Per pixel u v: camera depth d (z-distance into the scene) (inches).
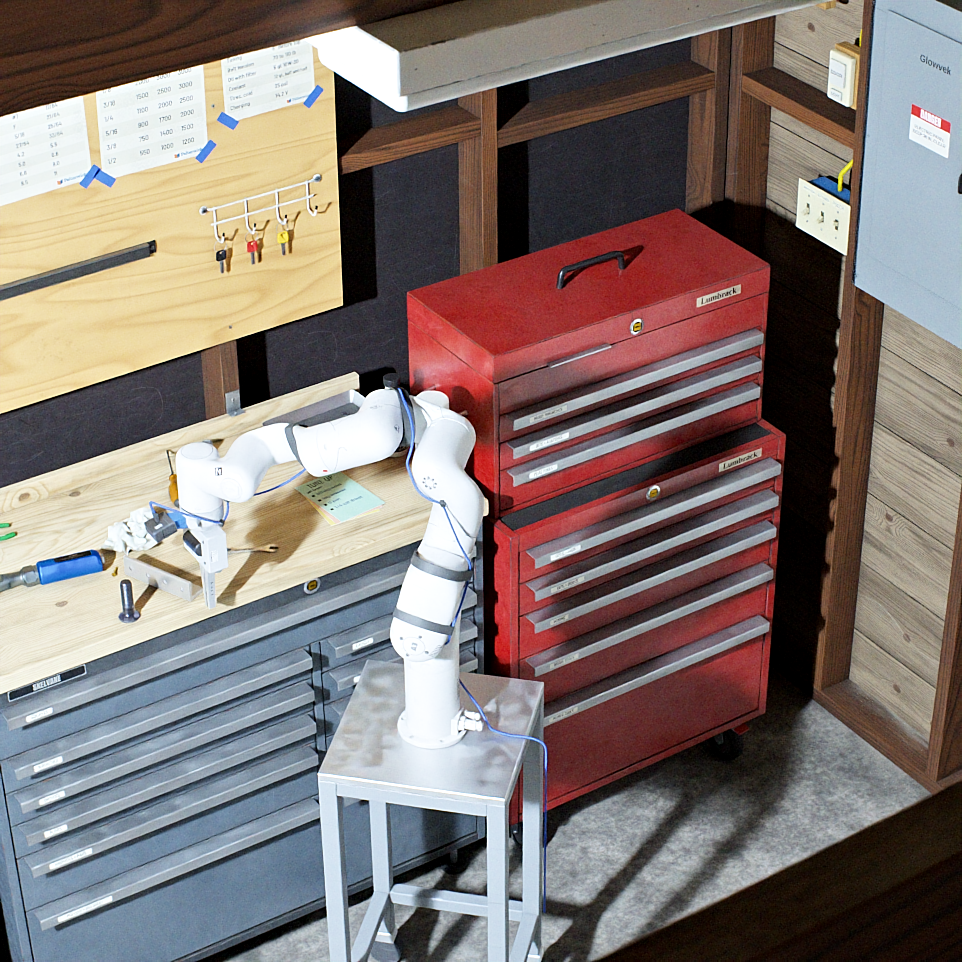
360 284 190.20
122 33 77.42
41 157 163.72
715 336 185.07
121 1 76.84
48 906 170.49
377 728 165.37
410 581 153.85
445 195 190.96
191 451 157.12
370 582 172.83
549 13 83.62
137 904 175.70
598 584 186.38
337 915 168.08
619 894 193.89
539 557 179.28
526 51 83.73
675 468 186.80
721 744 207.83
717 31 194.67
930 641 203.77
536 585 181.43
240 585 167.23
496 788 159.80
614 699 193.83
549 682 188.36
